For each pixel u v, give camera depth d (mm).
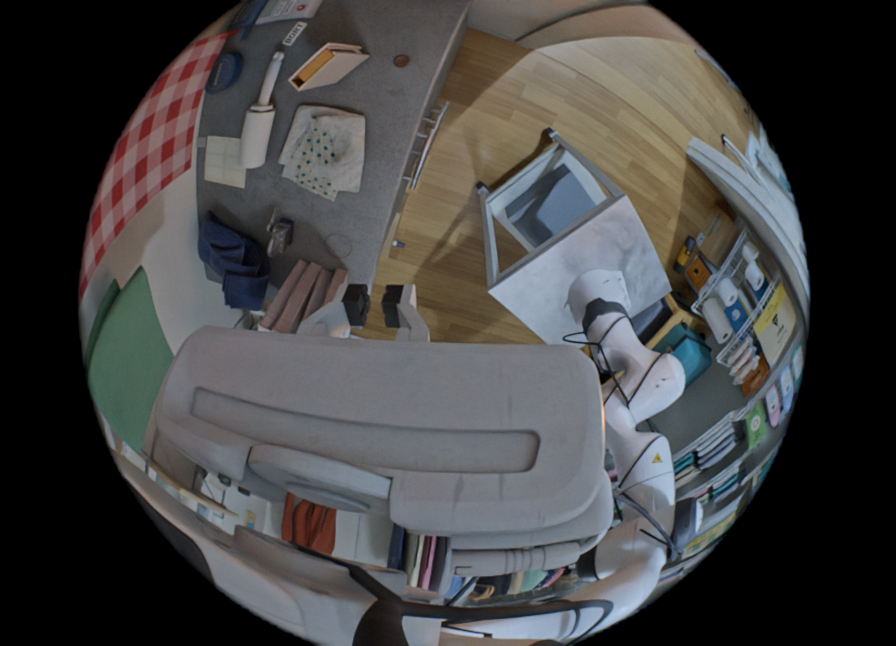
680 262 1422
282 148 436
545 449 89
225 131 395
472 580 184
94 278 173
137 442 202
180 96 161
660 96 870
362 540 1628
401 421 99
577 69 897
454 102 1081
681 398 1460
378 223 539
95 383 105
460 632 120
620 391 502
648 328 1508
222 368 111
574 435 92
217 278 645
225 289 557
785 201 556
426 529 75
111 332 165
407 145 440
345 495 83
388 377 112
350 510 95
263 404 101
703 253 1274
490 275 837
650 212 1311
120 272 273
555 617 133
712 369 1268
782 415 438
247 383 107
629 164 1164
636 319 1551
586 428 93
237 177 466
